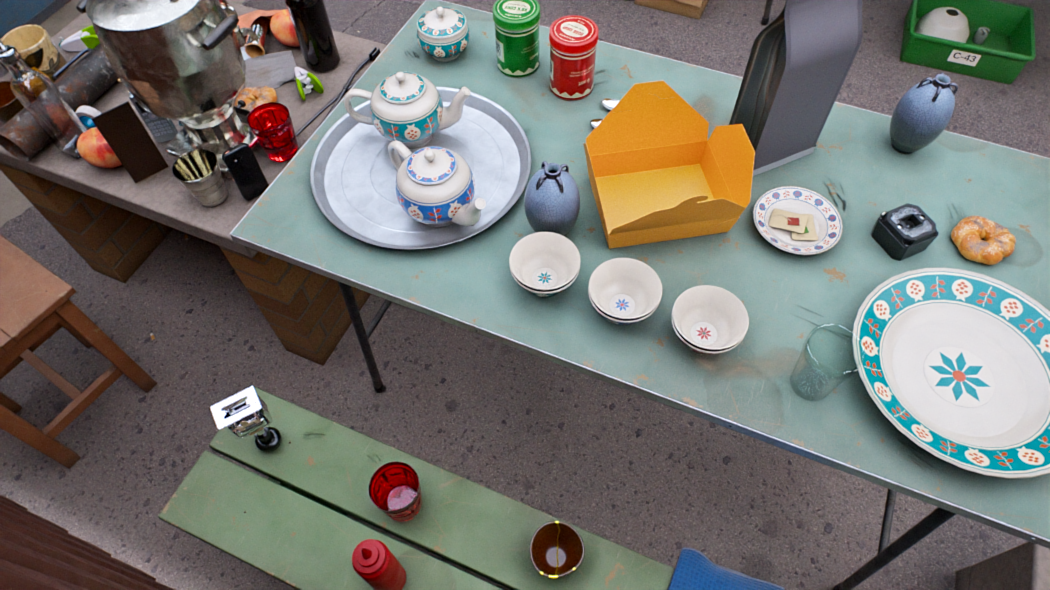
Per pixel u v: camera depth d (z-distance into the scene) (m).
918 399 0.956
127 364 1.702
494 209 1.158
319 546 1.181
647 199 1.166
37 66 1.548
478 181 1.193
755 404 0.963
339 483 1.240
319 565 1.164
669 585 1.131
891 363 0.984
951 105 1.113
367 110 1.280
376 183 1.195
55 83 1.486
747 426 0.946
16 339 1.393
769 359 1.000
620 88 1.318
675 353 1.009
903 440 0.930
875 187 1.173
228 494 1.232
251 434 1.195
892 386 0.951
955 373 0.975
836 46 1.015
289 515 1.210
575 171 1.205
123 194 1.410
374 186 1.191
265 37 1.628
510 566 1.157
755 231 1.127
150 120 1.437
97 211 1.829
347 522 1.202
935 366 0.982
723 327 1.002
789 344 1.013
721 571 1.150
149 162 1.414
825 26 0.995
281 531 1.196
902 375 0.976
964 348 0.997
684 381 0.984
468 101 1.291
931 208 1.146
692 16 2.605
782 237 1.112
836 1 0.986
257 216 1.164
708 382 0.983
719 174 1.139
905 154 1.213
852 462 0.915
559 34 1.212
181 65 1.192
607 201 1.166
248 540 1.188
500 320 1.045
